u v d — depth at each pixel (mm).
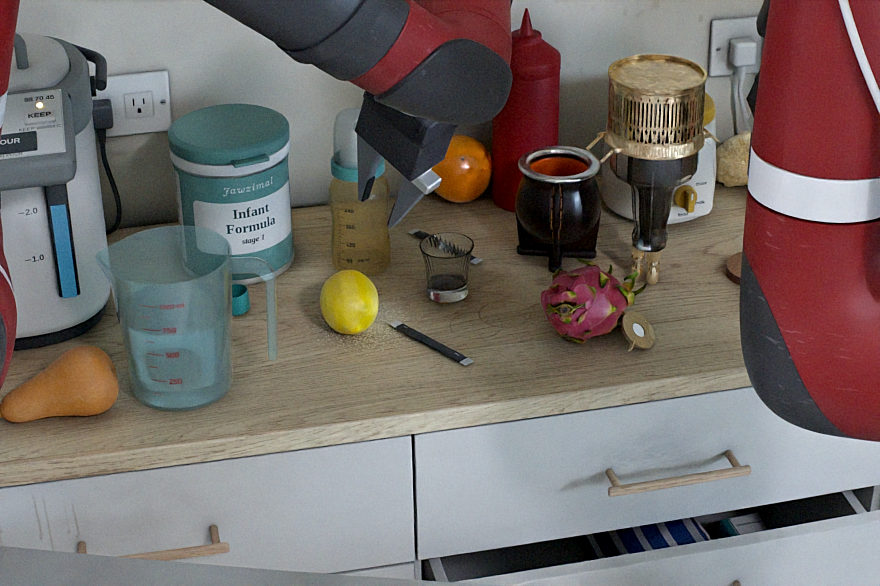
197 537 1596
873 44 1042
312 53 1168
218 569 1459
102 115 1833
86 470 1527
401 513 1636
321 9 1139
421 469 1616
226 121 1781
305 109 1920
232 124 1774
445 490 1634
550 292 1638
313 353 1676
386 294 1779
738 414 1672
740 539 1695
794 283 1116
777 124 1087
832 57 1045
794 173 1090
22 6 1783
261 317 1739
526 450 1633
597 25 1950
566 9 1932
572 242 1842
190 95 1879
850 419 1137
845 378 1119
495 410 1596
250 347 1687
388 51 1180
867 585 1759
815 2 1036
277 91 1901
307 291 1787
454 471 1626
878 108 1051
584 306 1620
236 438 1547
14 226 1607
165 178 1921
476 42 1220
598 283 1650
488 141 1992
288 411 1584
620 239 1883
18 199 1595
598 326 1655
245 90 1891
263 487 1585
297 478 1588
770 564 1709
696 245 1868
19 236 1614
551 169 1842
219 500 1581
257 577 1449
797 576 1727
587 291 1636
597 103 2000
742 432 1685
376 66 1186
